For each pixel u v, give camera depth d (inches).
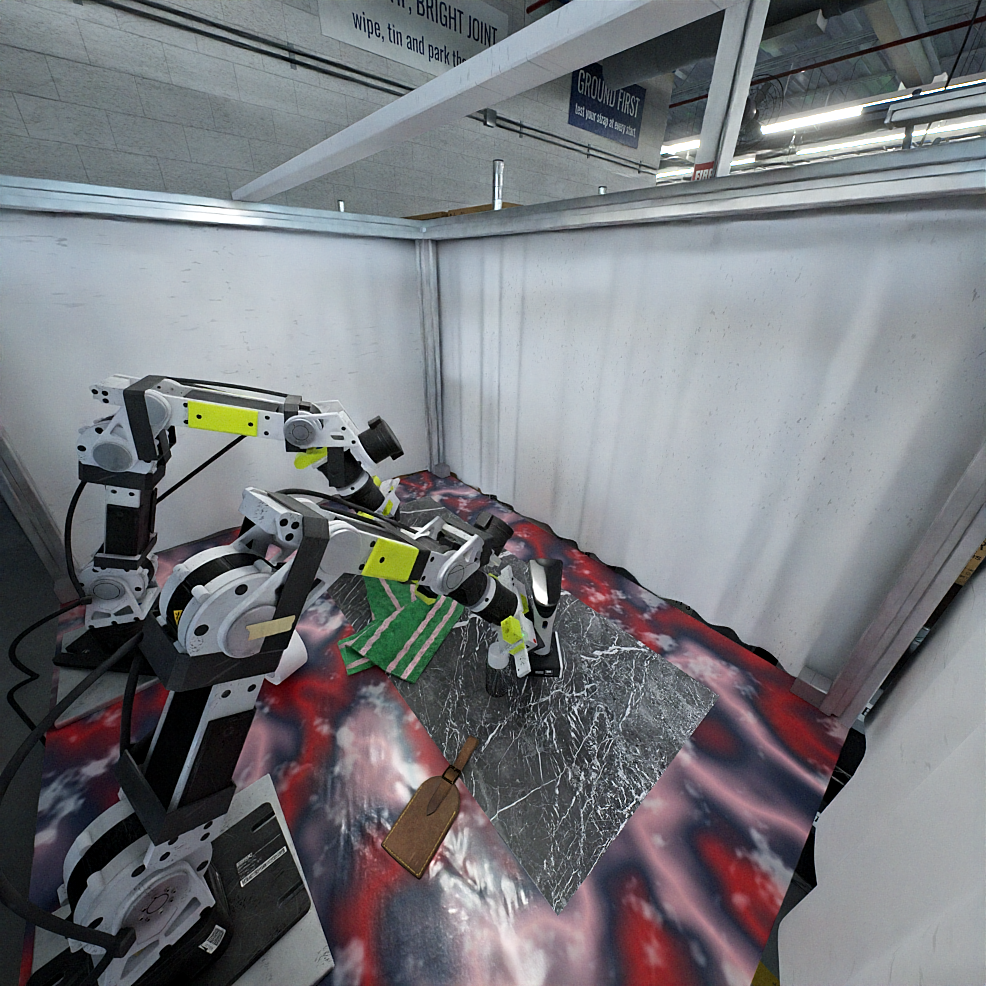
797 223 21.08
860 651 22.42
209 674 11.85
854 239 19.54
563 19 9.19
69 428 31.24
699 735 23.51
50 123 95.39
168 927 13.13
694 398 27.12
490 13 148.41
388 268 42.18
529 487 42.91
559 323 34.48
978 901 7.24
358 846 18.68
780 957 15.72
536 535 41.42
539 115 176.54
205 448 37.55
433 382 48.27
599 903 17.12
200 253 32.18
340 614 31.35
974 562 26.26
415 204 156.15
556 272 33.10
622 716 24.41
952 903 8.89
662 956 15.81
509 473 45.29
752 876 17.98
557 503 40.36
